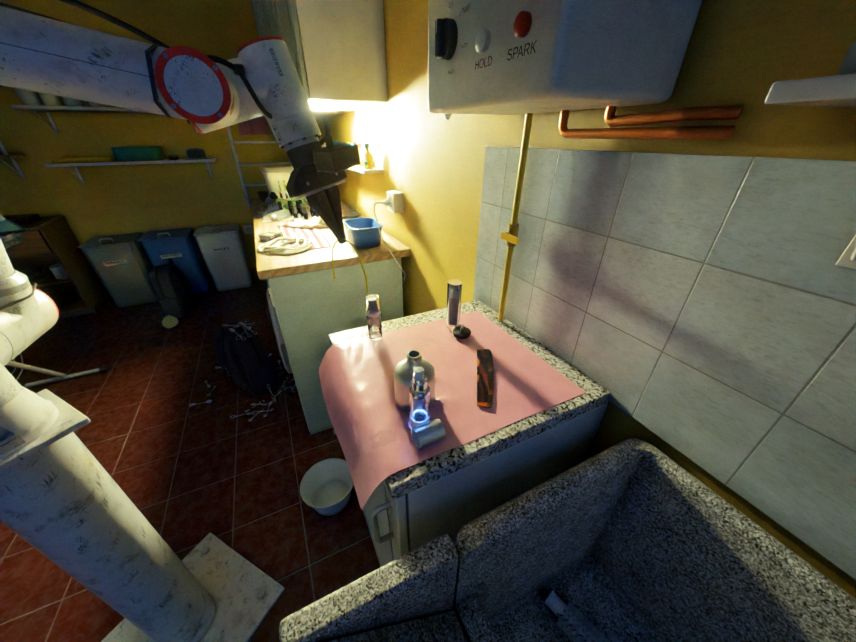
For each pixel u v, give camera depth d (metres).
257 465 1.490
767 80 0.354
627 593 0.648
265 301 2.975
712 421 0.473
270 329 2.542
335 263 1.277
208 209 3.103
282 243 1.435
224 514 1.298
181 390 1.935
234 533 1.236
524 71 0.380
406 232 1.398
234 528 1.253
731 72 0.378
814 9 0.316
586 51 0.348
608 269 0.568
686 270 0.459
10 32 0.338
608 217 0.546
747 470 0.447
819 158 0.334
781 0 0.333
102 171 2.673
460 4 0.453
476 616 0.480
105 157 2.619
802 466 0.394
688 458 0.516
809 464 0.388
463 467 0.512
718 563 0.473
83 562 0.660
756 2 0.349
